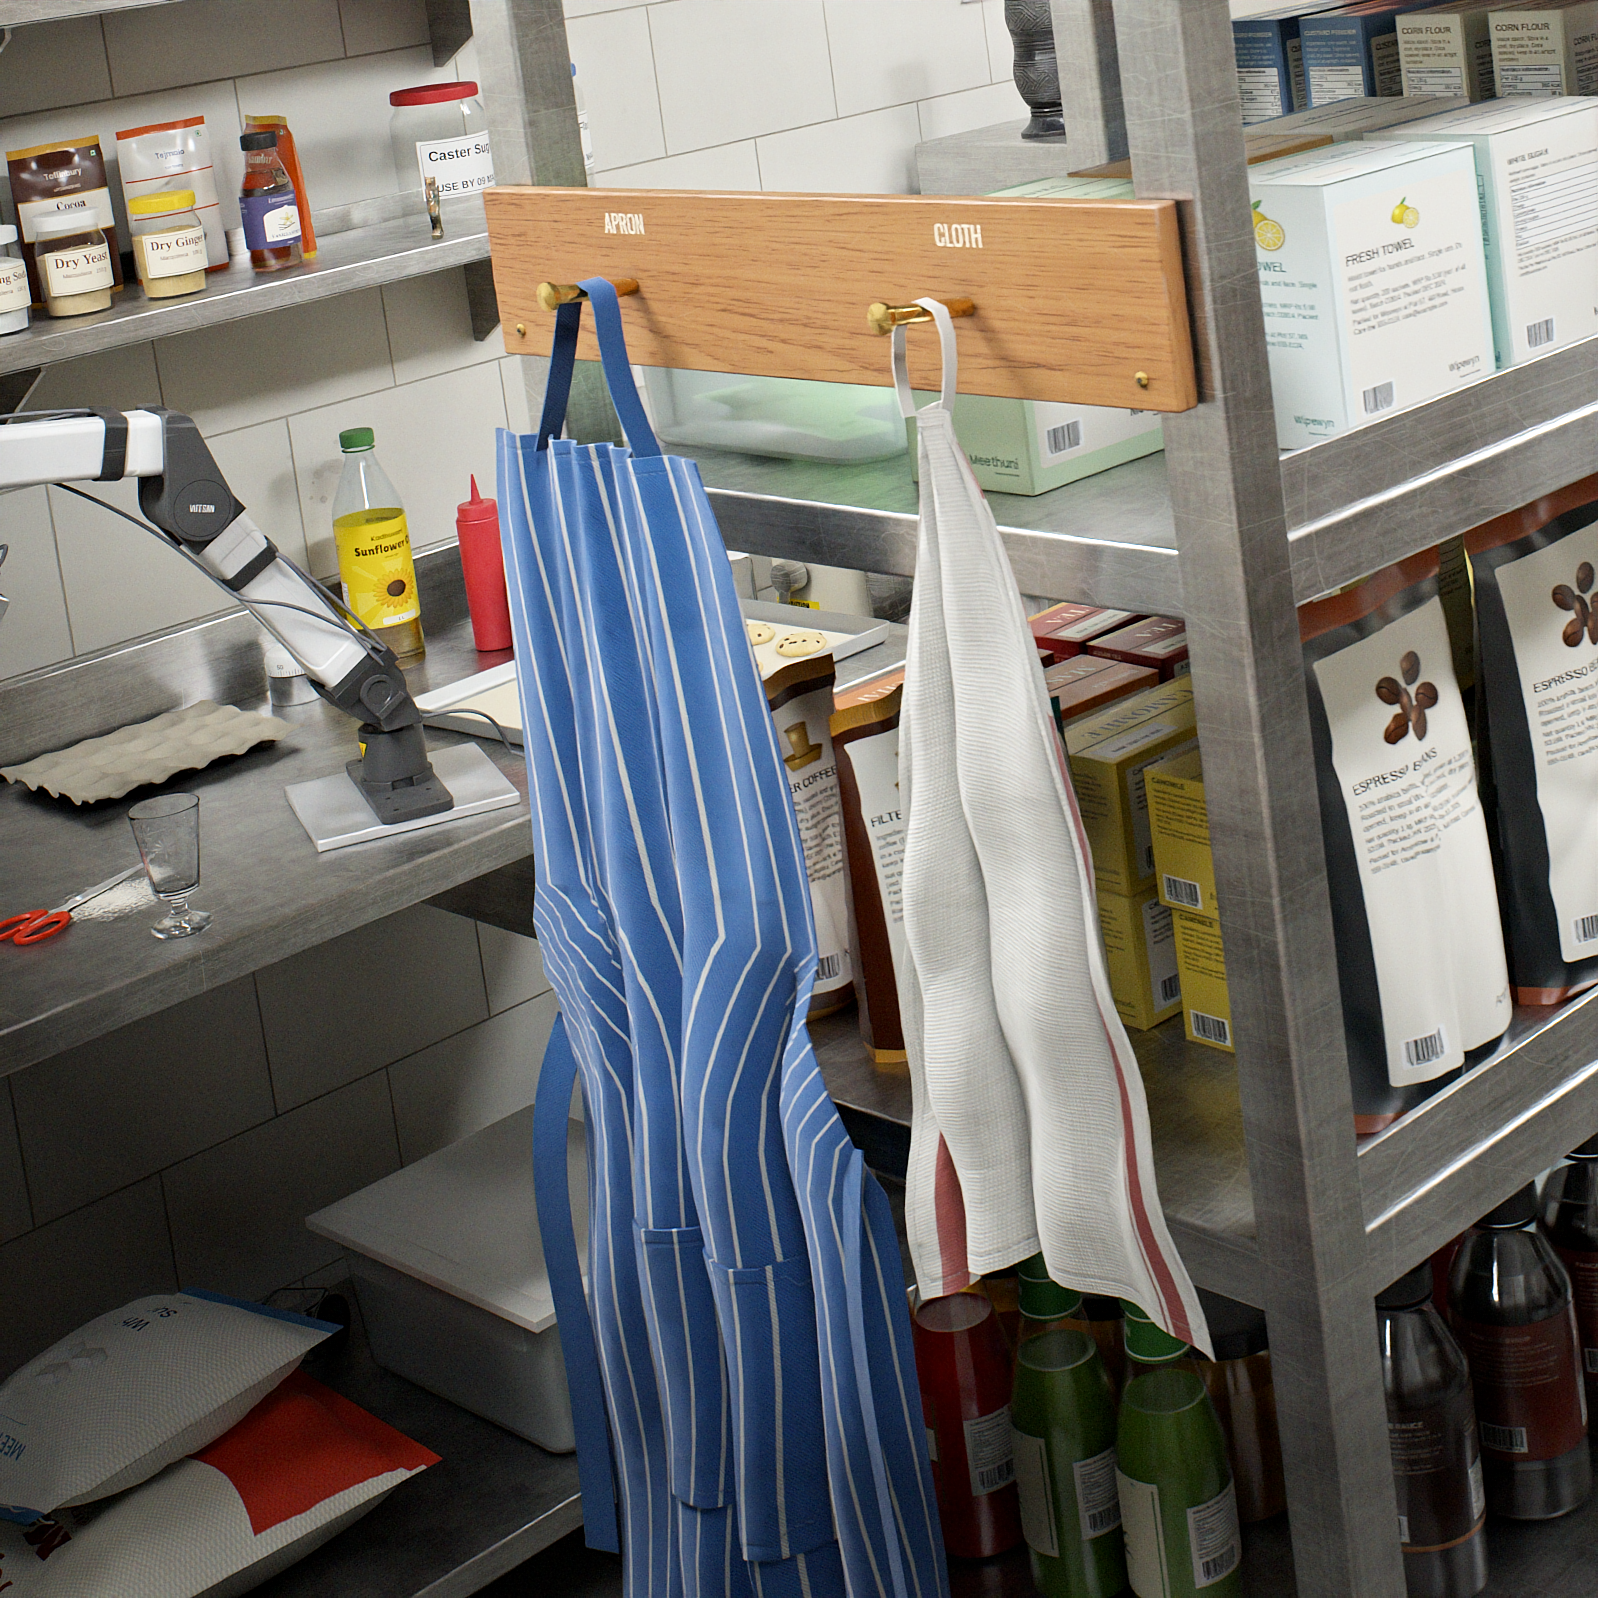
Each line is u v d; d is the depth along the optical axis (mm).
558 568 1588
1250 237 1315
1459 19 1873
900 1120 1552
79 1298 3212
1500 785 1587
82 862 2837
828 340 1451
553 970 1655
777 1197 1552
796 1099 1508
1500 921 1606
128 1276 3254
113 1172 3241
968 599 1342
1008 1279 1825
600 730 1571
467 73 3573
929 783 1374
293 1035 3402
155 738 3155
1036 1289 1625
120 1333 2853
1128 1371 1739
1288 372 1492
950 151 4002
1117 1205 1367
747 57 3890
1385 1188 1397
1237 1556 1588
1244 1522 1697
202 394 3317
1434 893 1482
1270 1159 1361
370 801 2859
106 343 2951
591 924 1621
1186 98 1285
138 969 2542
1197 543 1325
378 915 2702
